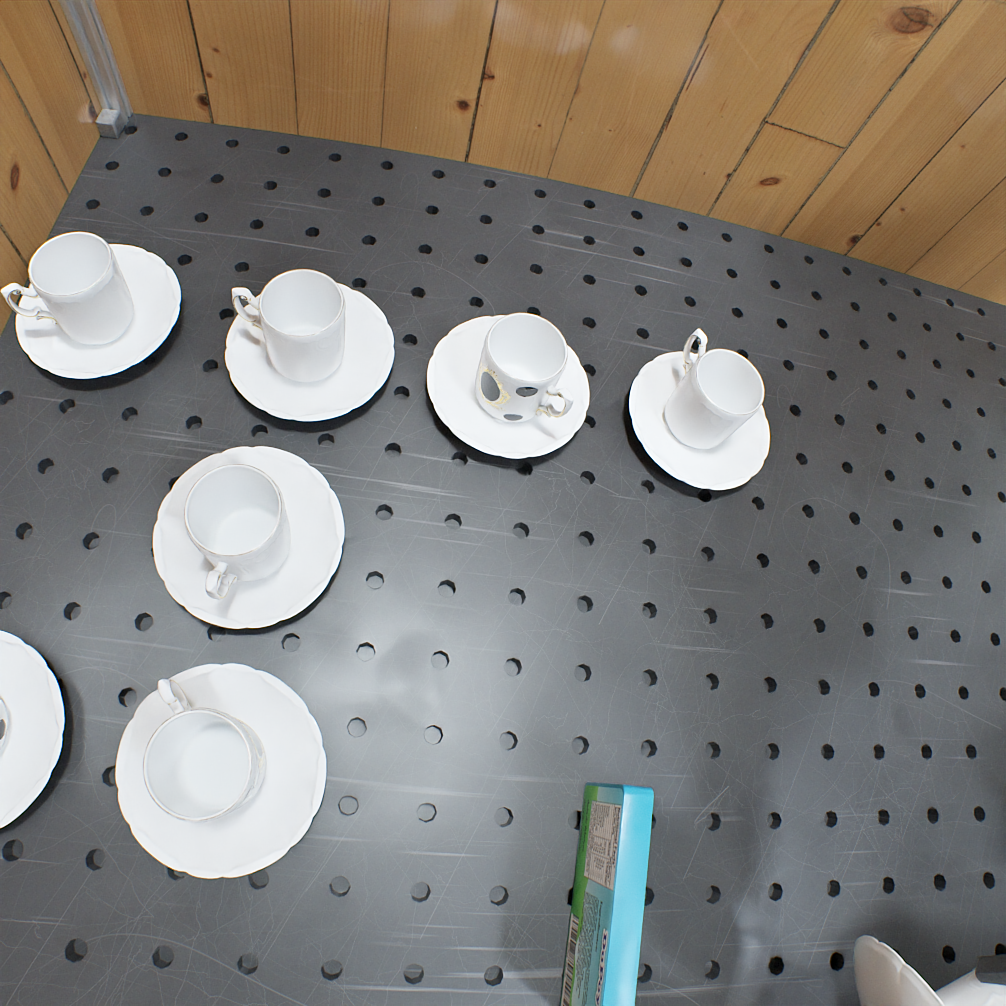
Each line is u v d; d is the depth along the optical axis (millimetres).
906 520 577
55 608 407
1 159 431
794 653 504
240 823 379
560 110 567
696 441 529
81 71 507
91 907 349
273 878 377
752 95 533
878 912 439
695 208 662
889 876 451
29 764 361
